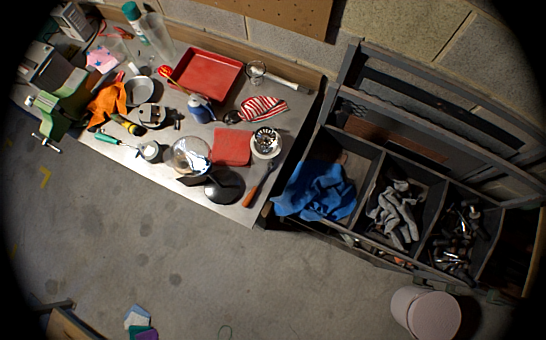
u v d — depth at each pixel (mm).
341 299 1598
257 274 1646
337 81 845
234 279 1639
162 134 935
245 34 876
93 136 939
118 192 1801
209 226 1731
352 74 835
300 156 1786
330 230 1226
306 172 901
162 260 1674
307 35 724
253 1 686
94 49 1058
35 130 1958
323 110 754
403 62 659
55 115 791
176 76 995
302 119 943
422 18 538
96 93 977
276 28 787
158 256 1681
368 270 1642
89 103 923
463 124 771
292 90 976
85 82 874
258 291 1618
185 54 989
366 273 1638
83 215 1758
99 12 1070
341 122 1060
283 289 1620
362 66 776
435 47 590
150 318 1574
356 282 1624
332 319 1566
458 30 519
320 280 1631
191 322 1569
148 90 972
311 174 895
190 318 1576
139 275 1648
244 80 991
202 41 989
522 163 735
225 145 911
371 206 844
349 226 807
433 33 558
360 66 780
